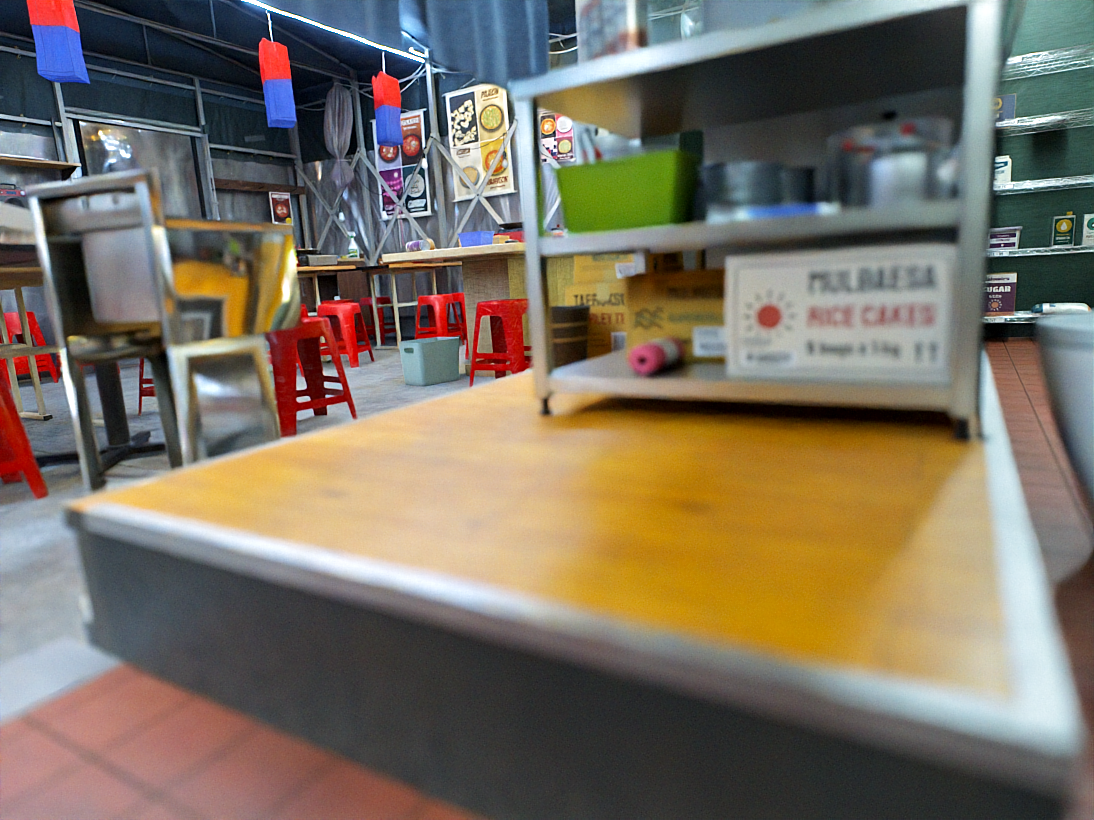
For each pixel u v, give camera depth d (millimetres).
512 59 1959
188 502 1107
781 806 568
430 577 766
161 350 2029
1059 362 1205
